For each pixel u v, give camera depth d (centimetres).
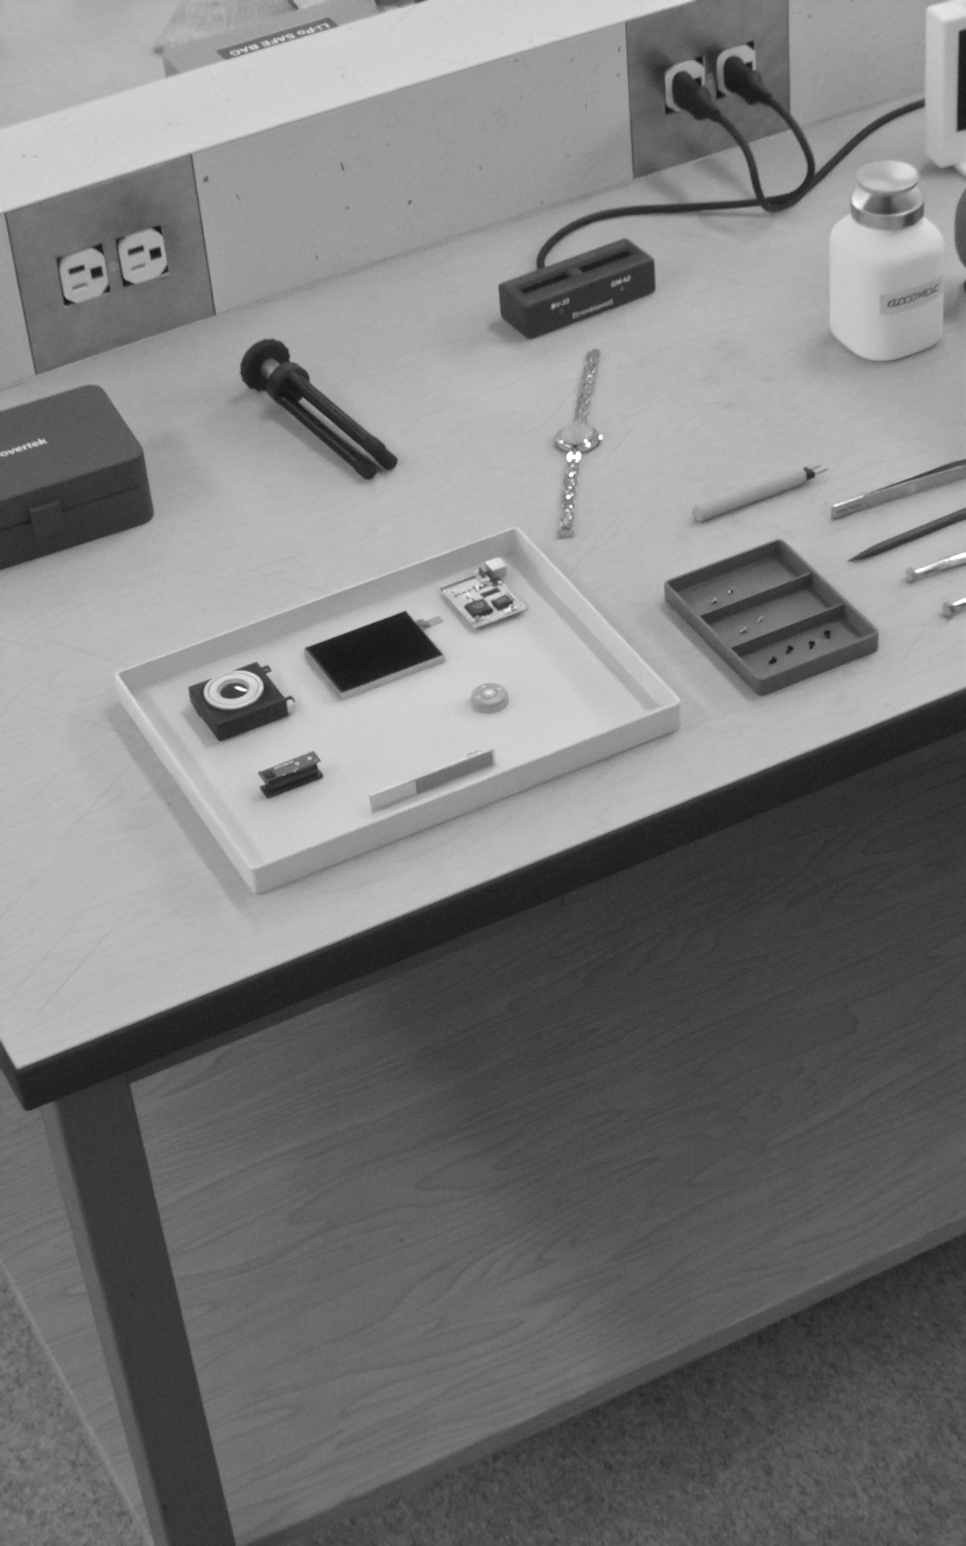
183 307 184.4
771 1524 204.3
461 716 154.3
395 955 144.9
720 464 169.8
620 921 216.8
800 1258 191.7
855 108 199.8
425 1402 185.3
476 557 163.6
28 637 162.6
